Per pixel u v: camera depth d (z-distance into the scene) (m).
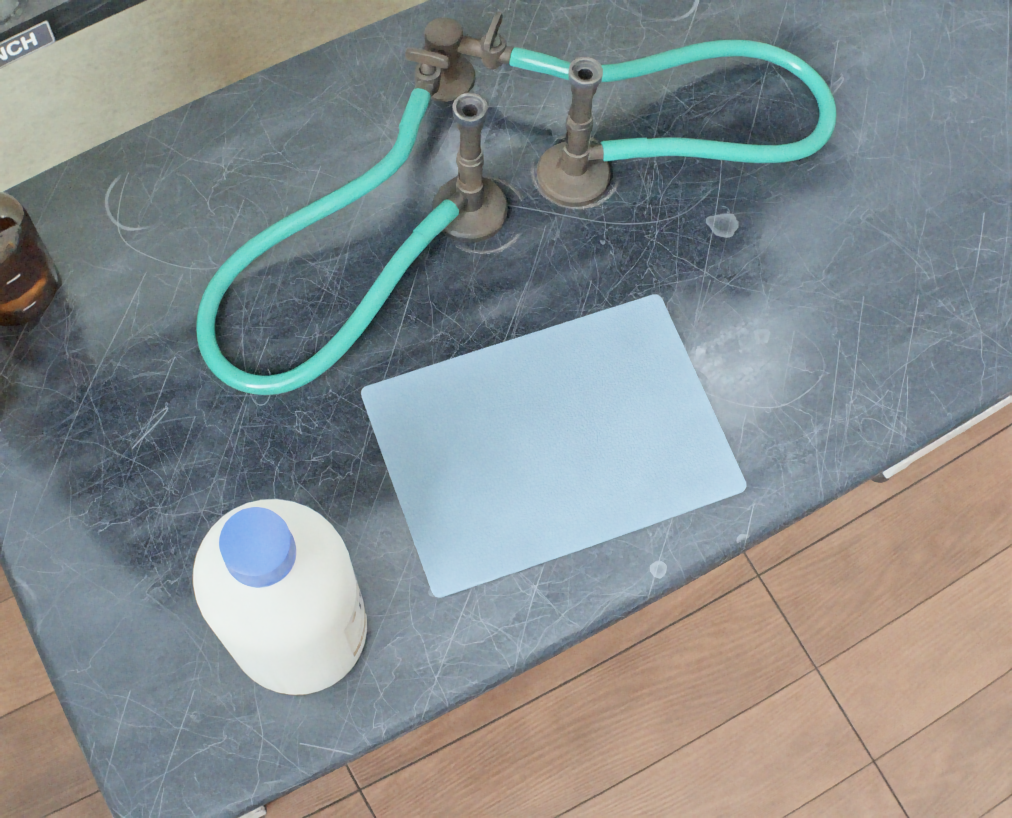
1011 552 1.844
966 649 1.786
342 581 0.827
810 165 1.132
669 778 1.710
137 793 0.908
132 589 0.969
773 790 1.705
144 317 1.059
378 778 1.702
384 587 0.976
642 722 1.740
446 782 1.702
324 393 1.036
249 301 1.067
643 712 1.746
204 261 1.080
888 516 1.864
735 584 1.820
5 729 1.706
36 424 1.019
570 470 1.013
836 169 1.132
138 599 0.966
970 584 1.824
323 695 0.942
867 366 1.057
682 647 1.783
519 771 1.711
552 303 1.072
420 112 1.074
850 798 1.701
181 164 1.118
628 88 1.159
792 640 1.789
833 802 1.699
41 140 1.491
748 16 1.197
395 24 1.182
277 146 1.127
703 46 1.137
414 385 1.038
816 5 1.206
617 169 1.125
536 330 1.062
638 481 1.011
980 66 1.186
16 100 1.411
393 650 0.957
